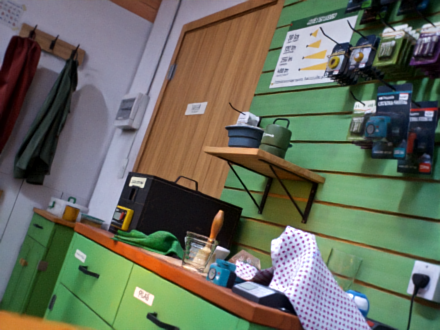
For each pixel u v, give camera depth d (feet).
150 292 4.525
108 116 12.140
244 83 8.183
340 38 6.510
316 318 3.587
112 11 12.075
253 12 8.716
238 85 8.313
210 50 9.556
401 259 4.758
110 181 11.383
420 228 4.706
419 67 4.914
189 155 8.856
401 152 4.623
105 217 10.932
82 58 11.747
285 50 7.415
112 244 5.470
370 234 5.135
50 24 11.454
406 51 5.091
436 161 4.805
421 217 4.787
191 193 6.414
